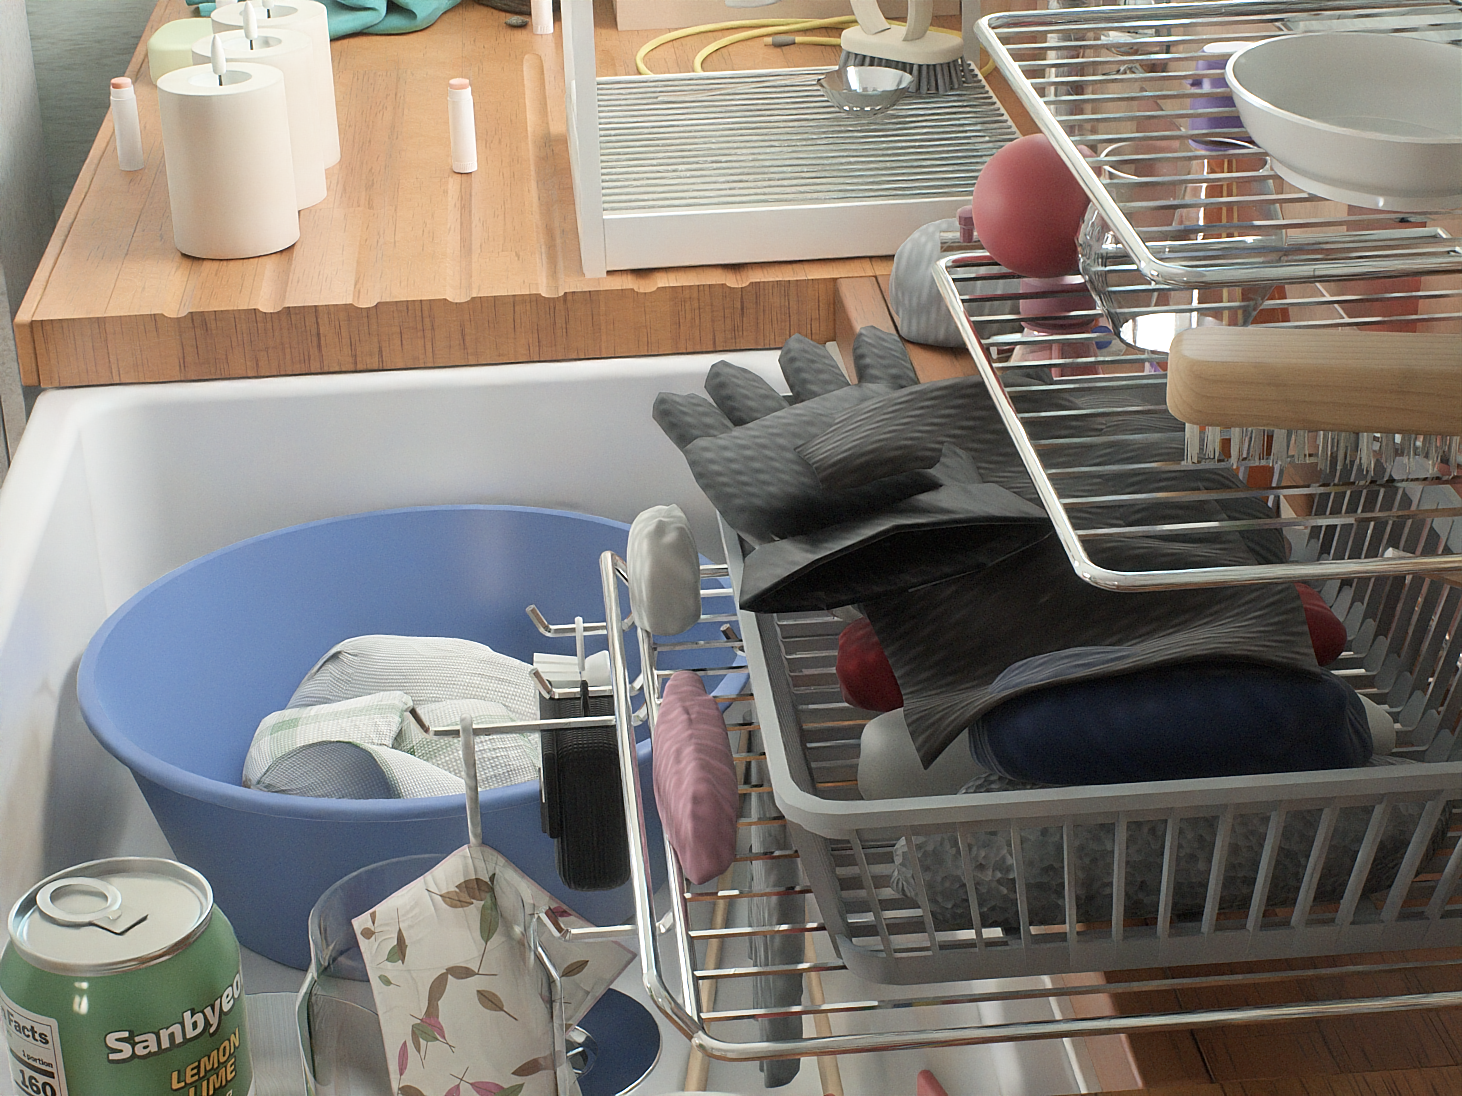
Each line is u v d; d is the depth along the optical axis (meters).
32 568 1.349
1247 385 0.770
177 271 1.603
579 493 1.591
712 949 1.336
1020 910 0.784
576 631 1.071
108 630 1.436
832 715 0.951
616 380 1.565
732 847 0.857
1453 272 0.695
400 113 1.903
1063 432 0.940
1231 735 0.794
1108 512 0.890
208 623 1.512
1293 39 0.800
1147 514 0.888
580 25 1.509
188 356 1.546
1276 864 0.811
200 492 1.570
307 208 1.707
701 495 1.599
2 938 1.219
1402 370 0.763
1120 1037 0.877
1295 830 0.812
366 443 1.567
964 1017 1.010
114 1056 0.726
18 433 2.238
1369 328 1.145
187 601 1.501
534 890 1.040
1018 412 0.942
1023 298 0.932
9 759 1.261
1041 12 0.942
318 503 1.579
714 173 1.626
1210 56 0.886
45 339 1.534
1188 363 0.774
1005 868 0.809
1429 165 0.708
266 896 1.331
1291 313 1.261
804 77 1.735
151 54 1.973
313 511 1.581
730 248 1.571
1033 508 0.869
